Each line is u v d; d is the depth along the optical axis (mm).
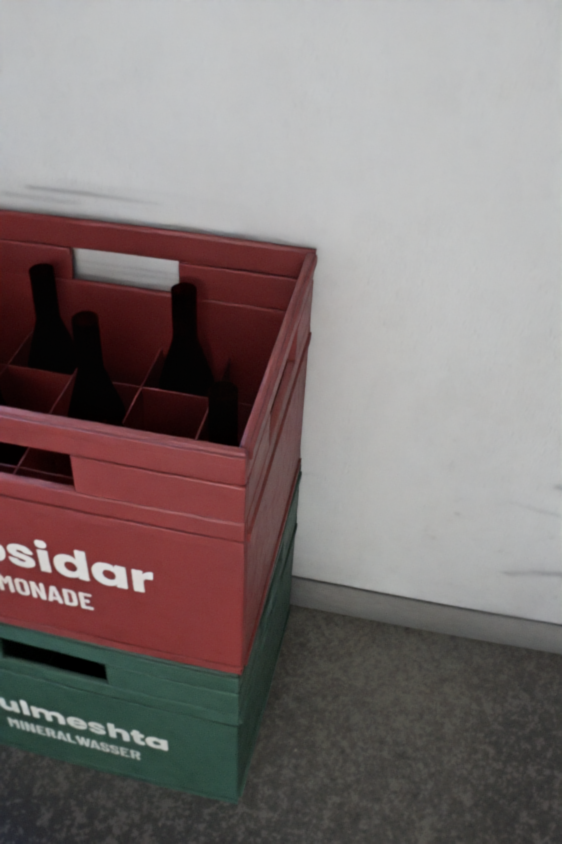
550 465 964
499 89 710
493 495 1012
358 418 980
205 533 677
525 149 739
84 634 809
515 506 1016
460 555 1090
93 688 877
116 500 674
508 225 790
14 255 900
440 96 725
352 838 963
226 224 853
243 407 880
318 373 950
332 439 1008
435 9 678
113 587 750
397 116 745
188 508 662
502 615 1145
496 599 1131
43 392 922
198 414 899
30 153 845
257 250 842
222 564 698
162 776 983
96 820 962
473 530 1057
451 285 844
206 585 721
